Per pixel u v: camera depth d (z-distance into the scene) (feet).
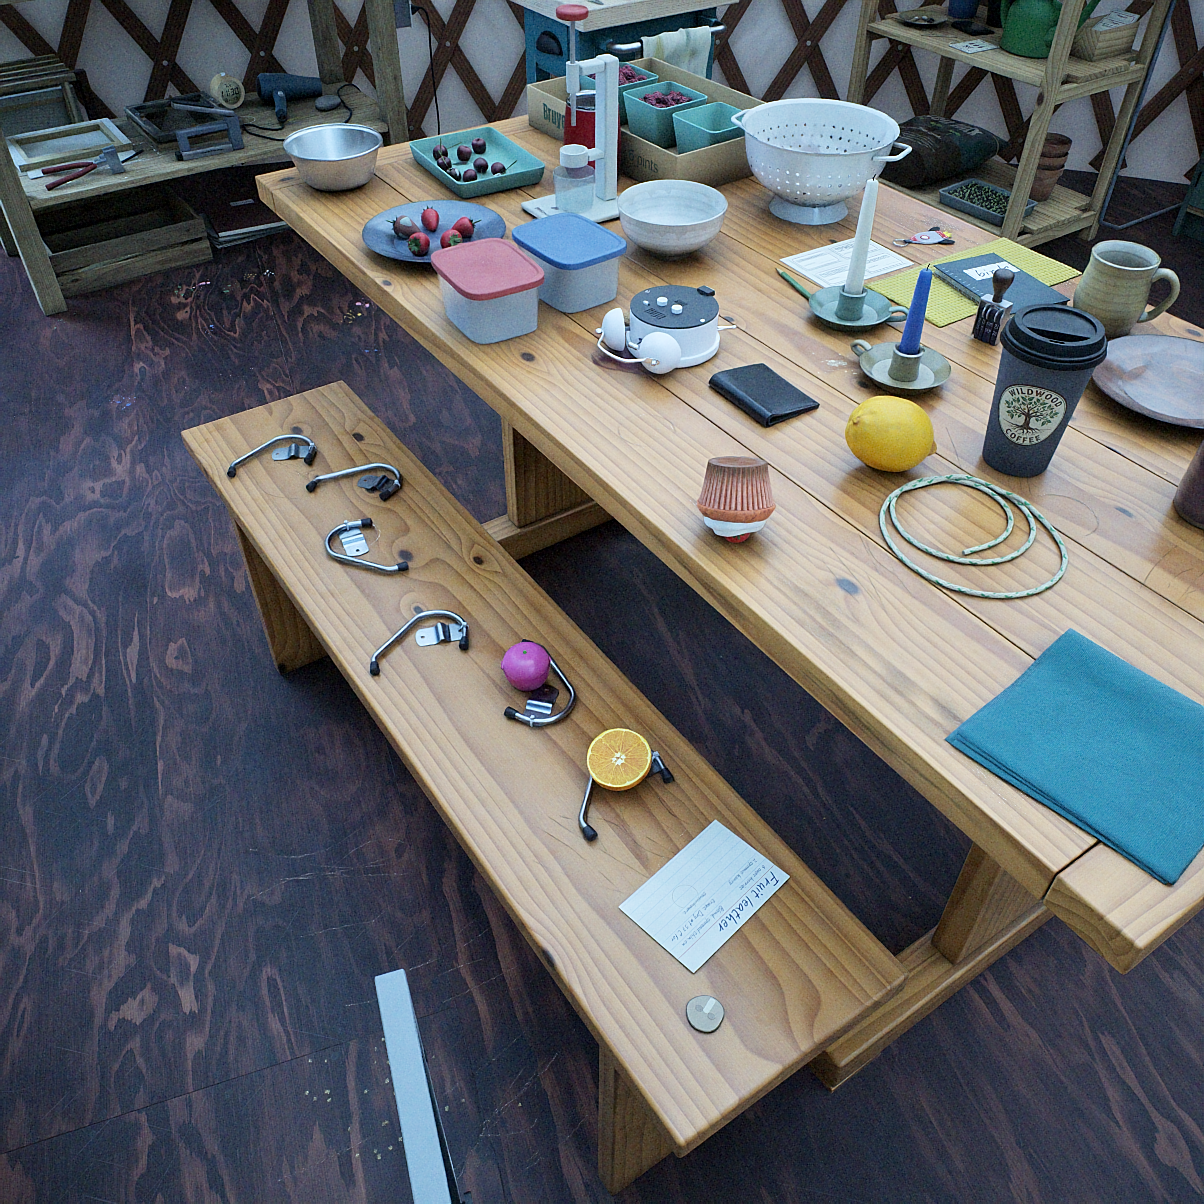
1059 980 4.872
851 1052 4.360
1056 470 3.605
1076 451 3.688
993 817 2.564
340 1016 4.735
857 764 5.783
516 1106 4.452
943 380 3.906
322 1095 4.483
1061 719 2.770
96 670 6.275
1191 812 2.560
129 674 6.253
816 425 3.800
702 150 5.184
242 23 11.026
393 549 4.811
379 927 5.056
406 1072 2.136
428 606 4.536
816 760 5.802
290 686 6.188
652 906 3.480
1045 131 9.217
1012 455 3.521
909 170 10.534
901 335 4.277
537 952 3.441
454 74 11.865
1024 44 9.396
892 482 3.552
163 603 6.701
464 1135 4.367
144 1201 4.181
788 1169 4.276
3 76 10.053
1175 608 3.106
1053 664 2.897
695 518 3.406
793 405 3.837
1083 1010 4.768
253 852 5.359
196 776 5.707
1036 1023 4.723
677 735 4.019
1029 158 9.349
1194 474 3.329
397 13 9.641
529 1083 4.522
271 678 6.233
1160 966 4.925
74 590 6.787
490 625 4.452
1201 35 10.829
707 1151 4.325
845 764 5.783
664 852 3.640
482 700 4.145
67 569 6.935
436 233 4.912
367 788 5.653
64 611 6.644
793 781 5.697
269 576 5.773
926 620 3.065
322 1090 4.498
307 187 5.353
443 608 4.527
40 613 6.630
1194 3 10.683
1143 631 3.035
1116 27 9.282
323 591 4.603
